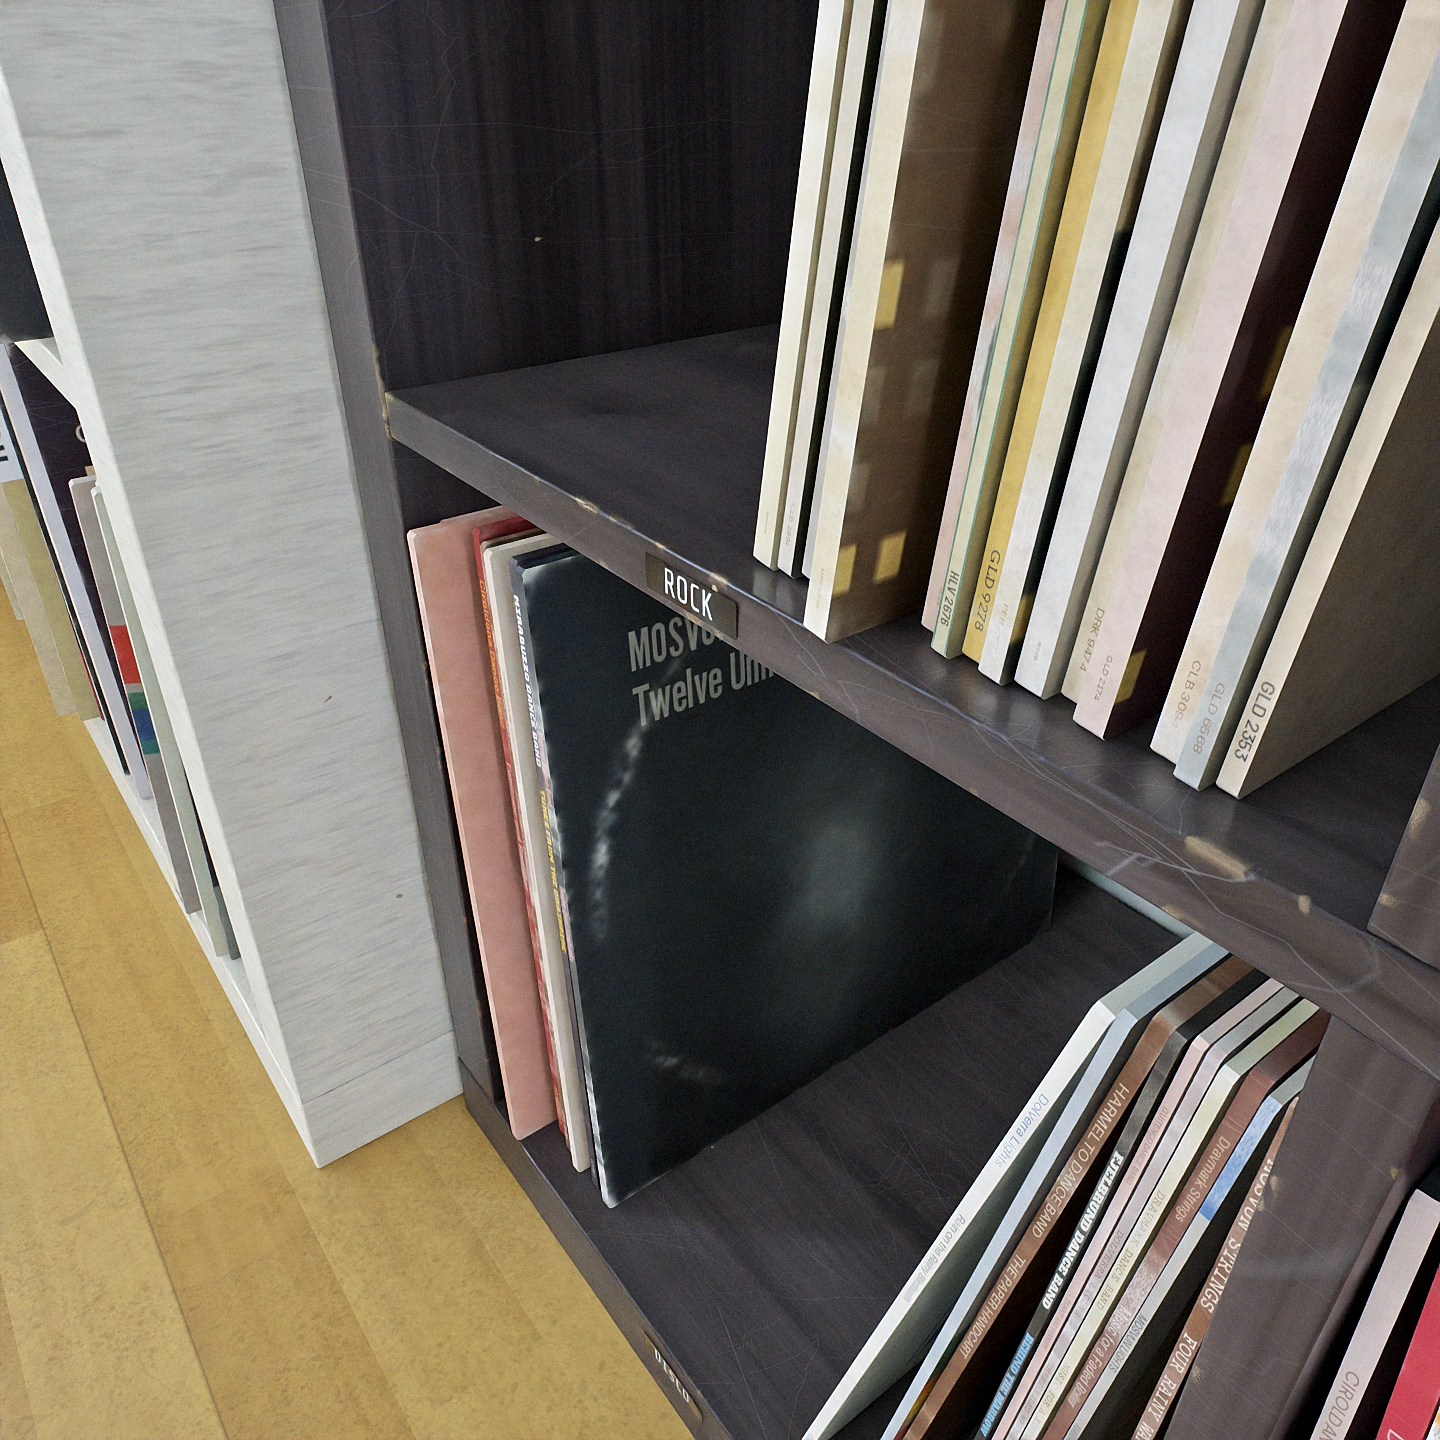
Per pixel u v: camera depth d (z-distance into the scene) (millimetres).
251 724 466
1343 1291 183
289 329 410
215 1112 627
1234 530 169
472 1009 552
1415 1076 159
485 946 499
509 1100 548
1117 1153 232
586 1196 534
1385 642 189
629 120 401
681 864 474
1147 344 172
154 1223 569
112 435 390
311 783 495
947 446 219
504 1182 589
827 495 214
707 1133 552
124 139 357
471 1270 547
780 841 507
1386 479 155
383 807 523
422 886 557
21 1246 558
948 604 218
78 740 951
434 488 415
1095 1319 257
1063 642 205
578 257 411
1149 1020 222
